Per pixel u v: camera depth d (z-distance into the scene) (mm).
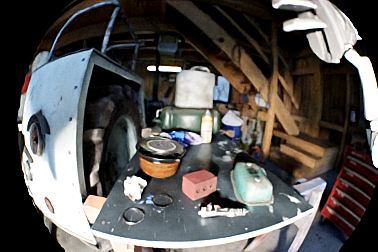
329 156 1938
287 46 3304
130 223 225
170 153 394
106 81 644
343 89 1909
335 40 83
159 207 295
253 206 314
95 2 1185
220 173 489
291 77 3528
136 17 2398
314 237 727
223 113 3407
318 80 2483
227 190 387
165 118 891
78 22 1728
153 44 3875
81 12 276
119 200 288
